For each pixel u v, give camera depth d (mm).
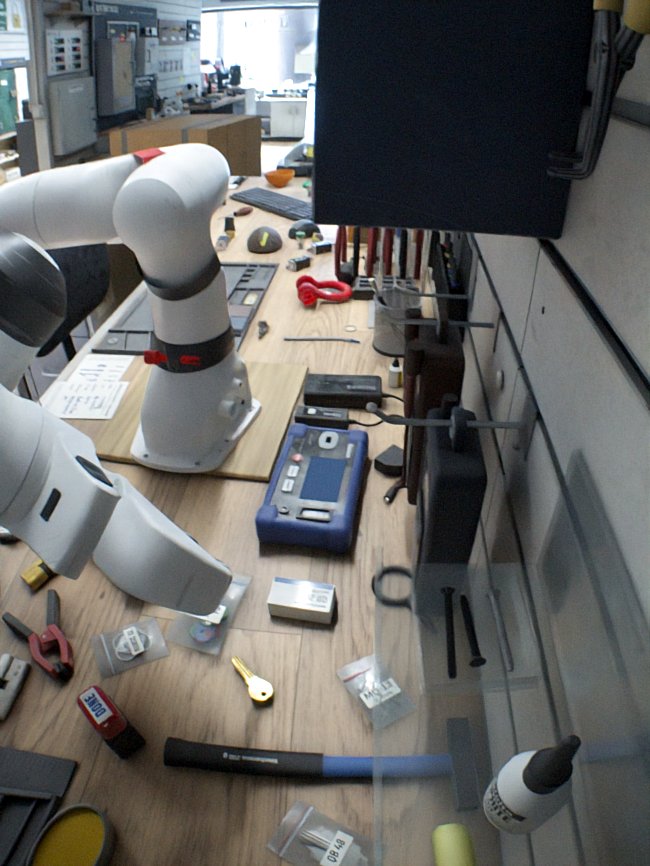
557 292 332
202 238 621
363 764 386
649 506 199
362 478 729
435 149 295
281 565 591
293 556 605
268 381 891
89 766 348
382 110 283
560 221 319
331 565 599
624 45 162
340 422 796
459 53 268
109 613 495
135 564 295
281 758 381
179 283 648
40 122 2856
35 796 314
